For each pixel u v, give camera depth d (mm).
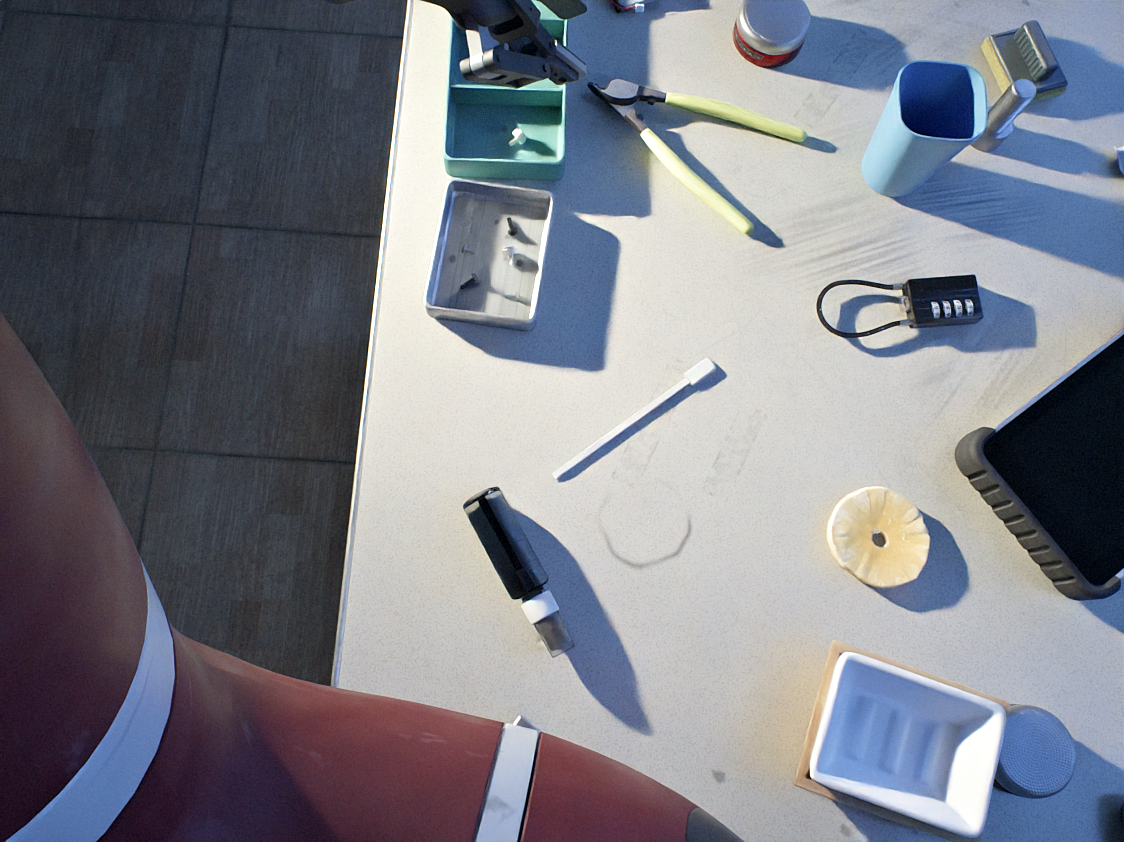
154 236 1569
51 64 1644
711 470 681
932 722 617
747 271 722
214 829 240
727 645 649
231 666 286
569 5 610
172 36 1667
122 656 187
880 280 724
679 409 691
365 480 670
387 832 251
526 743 293
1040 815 629
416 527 662
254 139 1622
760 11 747
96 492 177
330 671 1402
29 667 155
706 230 729
